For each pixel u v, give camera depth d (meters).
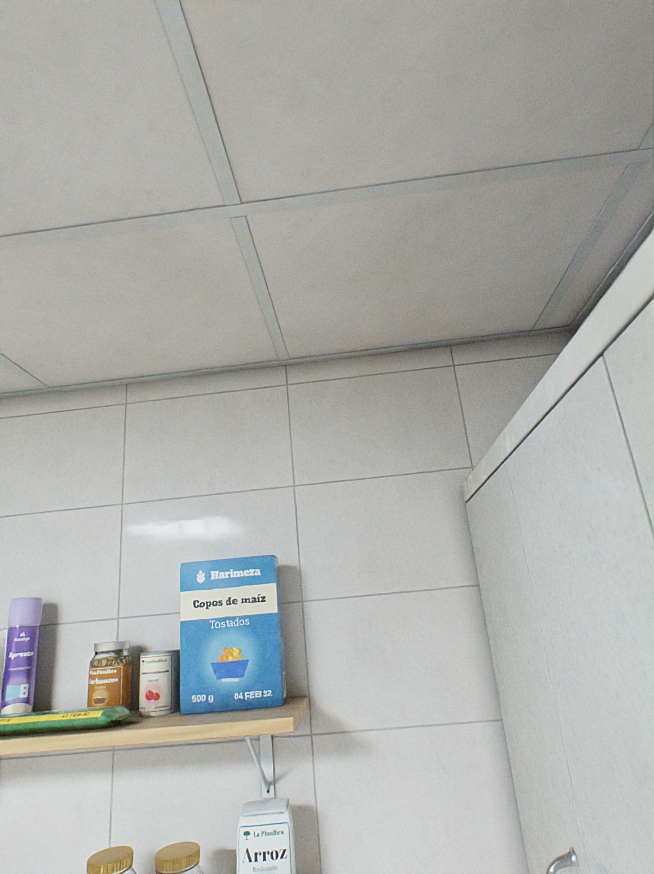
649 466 0.404
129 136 0.643
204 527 1.141
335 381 1.218
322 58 0.572
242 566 0.995
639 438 0.414
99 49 0.544
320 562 1.095
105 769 1.013
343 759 0.981
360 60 0.577
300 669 1.035
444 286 1.000
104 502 1.179
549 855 0.765
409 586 1.064
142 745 1.020
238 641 0.954
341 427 1.182
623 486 0.446
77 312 0.981
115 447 1.218
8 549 1.166
